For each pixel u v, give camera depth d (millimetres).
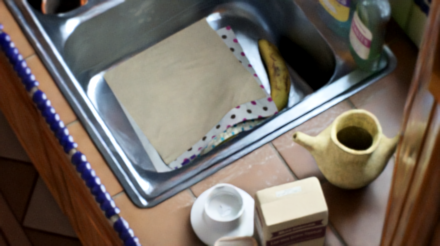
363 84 2038
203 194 1916
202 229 1881
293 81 2238
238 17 2314
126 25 2196
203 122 2180
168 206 1927
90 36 2158
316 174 1955
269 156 1973
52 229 2910
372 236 1896
